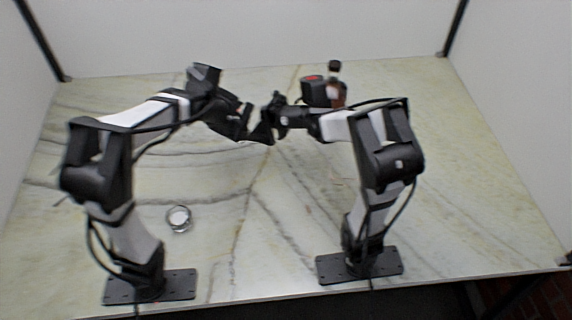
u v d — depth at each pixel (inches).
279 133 38.69
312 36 54.12
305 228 40.29
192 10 49.57
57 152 46.62
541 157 40.96
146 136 27.52
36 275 37.13
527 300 54.42
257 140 40.27
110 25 49.91
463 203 42.28
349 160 45.97
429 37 56.32
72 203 42.14
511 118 45.15
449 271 37.46
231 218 41.01
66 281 36.76
